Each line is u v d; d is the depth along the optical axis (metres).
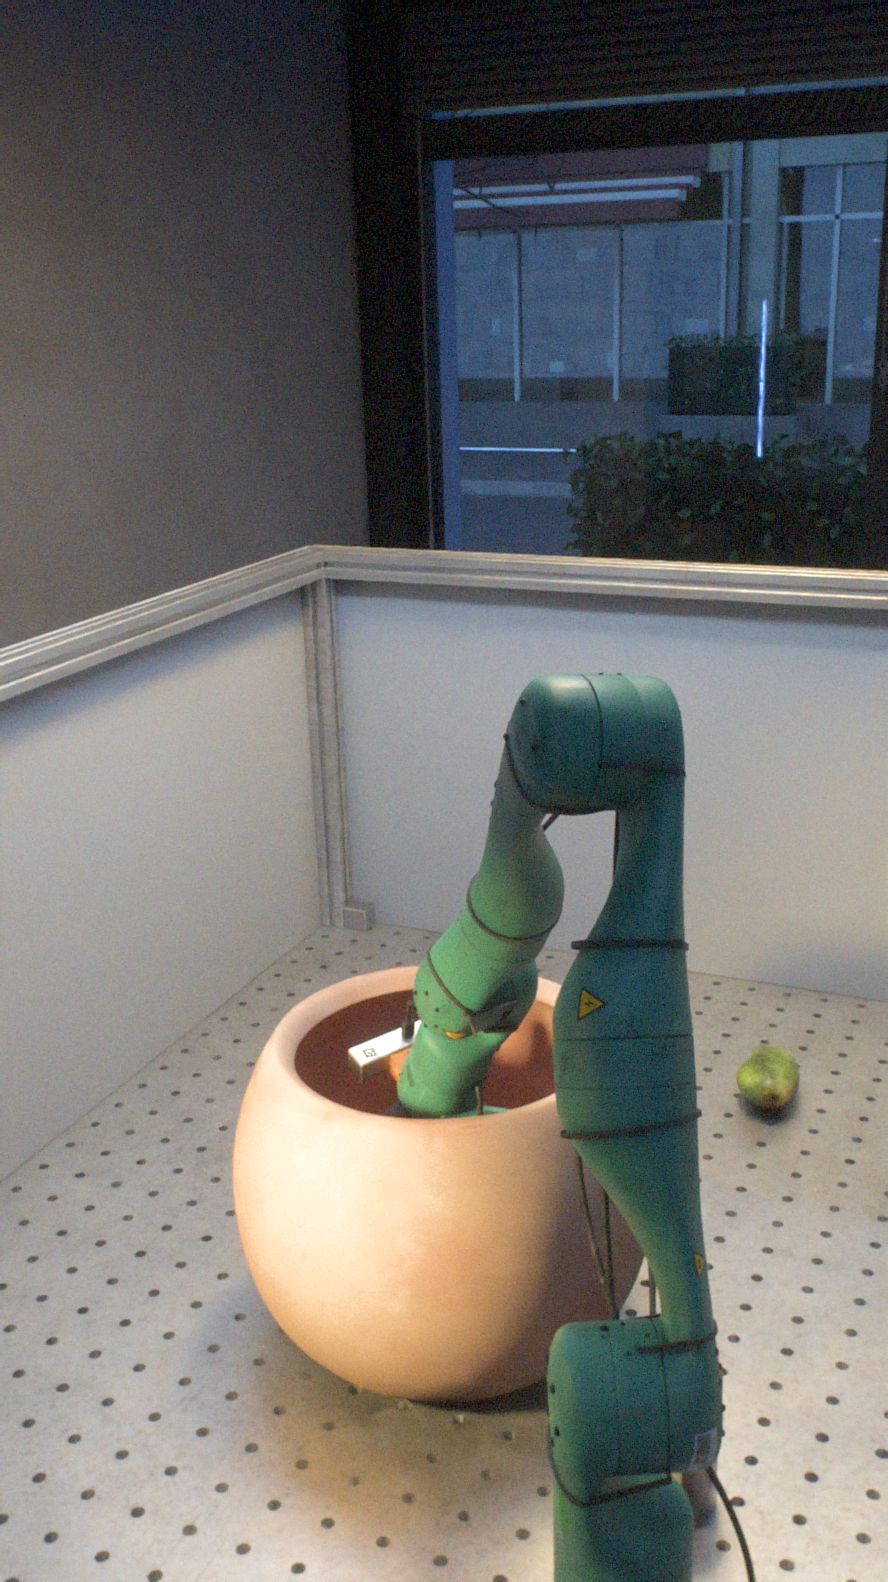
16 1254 1.605
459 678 2.216
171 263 3.381
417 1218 1.227
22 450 2.996
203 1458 1.317
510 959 1.146
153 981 1.982
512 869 1.058
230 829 2.121
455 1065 1.272
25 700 1.685
